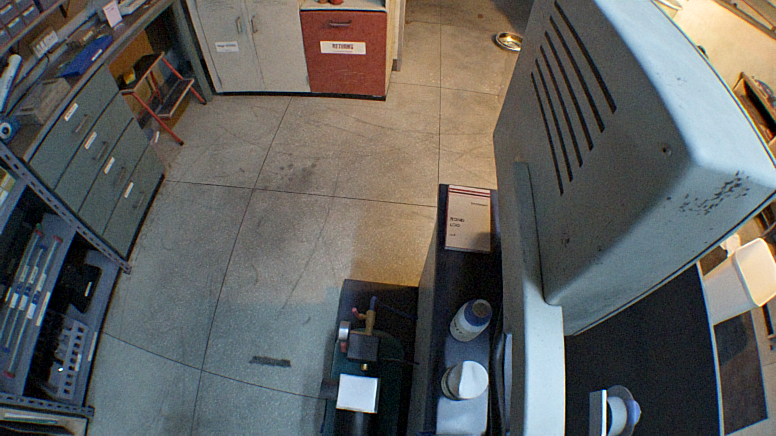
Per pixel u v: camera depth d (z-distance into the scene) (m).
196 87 2.128
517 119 0.437
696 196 0.145
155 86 1.847
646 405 0.433
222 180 1.697
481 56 2.408
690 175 0.133
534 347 0.275
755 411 1.014
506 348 0.625
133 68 1.560
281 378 1.207
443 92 2.135
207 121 1.936
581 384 0.464
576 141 0.264
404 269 1.490
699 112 0.140
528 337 0.281
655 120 0.157
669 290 0.553
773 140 1.340
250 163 1.763
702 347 0.482
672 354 0.481
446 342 0.630
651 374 0.464
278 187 1.687
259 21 1.559
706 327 0.505
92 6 1.147
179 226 1.535
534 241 0.333
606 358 0.486
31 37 0.830
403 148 1.857
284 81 1.910
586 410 0.440
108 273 1.237
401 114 2.002
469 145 1.895
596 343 0.502
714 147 0.125
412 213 1.642
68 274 1.074
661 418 0.416
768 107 1.345
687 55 0.183
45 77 0.931
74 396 0.897
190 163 1.752
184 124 1.922
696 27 1.475
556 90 0.307
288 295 1.397
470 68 2.306
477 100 2.113
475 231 0.747
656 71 0.158
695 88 0.155
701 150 0.124
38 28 0.853
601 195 0.219
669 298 0.543
